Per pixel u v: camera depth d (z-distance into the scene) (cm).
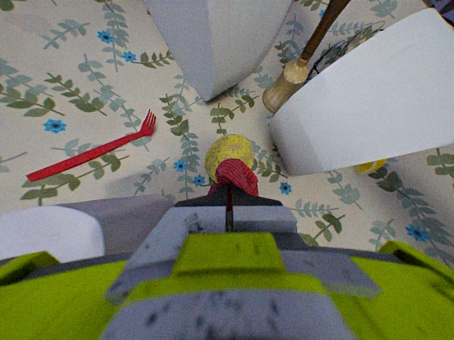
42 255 5.6
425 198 21.0
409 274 5.1
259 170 20.4
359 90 9.3
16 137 19.3
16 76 20.9
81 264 5.5
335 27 27.0
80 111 20.5
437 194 21.2
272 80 24.2
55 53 22.0
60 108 20.4
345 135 9.7
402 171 21.7
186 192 18.9
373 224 19.7
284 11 11.3
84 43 22.8
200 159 20.1
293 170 14.4
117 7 24.6
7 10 22.7
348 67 9.6
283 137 14.2
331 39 26.5
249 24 9.9
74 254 8.3
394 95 8.7
